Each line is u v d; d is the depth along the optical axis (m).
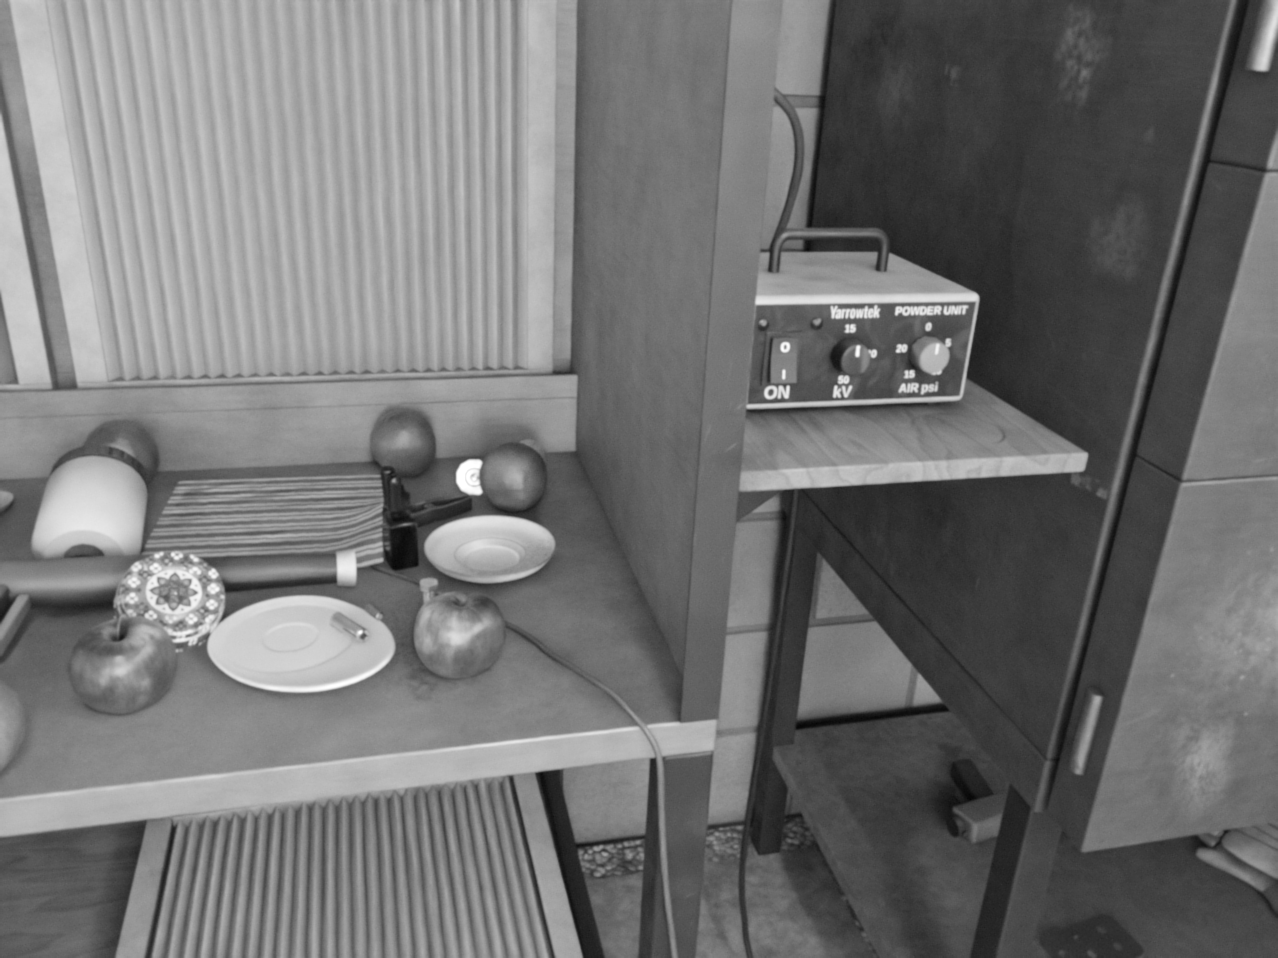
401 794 1.426
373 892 1.252
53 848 1.344
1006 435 0.835
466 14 1.054
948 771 1.620
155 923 1.213
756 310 0.807
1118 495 0.831
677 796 0.792
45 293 1.072
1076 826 0.903
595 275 1.068
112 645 0.723
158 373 1.109
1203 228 0.728
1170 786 0.891
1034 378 0.921
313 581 0.900
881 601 1.236
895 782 1.590
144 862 1.274
